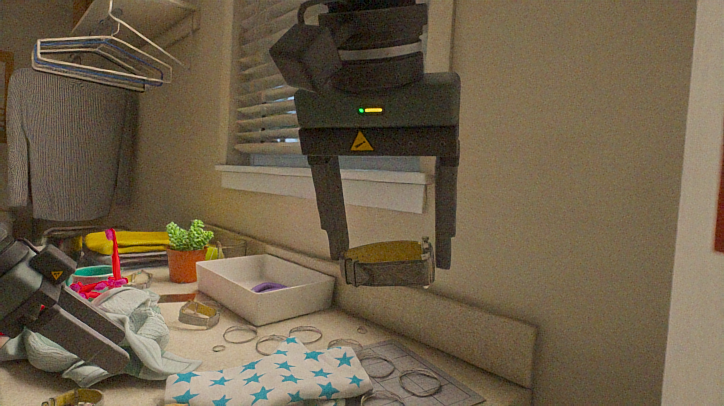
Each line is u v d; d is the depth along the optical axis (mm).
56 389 508
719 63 175
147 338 570
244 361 611
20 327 367
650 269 497
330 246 327
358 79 235
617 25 527
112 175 2063
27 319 374
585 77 554
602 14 540
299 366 543
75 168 1956
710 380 163
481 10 672
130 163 2121
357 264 295
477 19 677
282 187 1085
